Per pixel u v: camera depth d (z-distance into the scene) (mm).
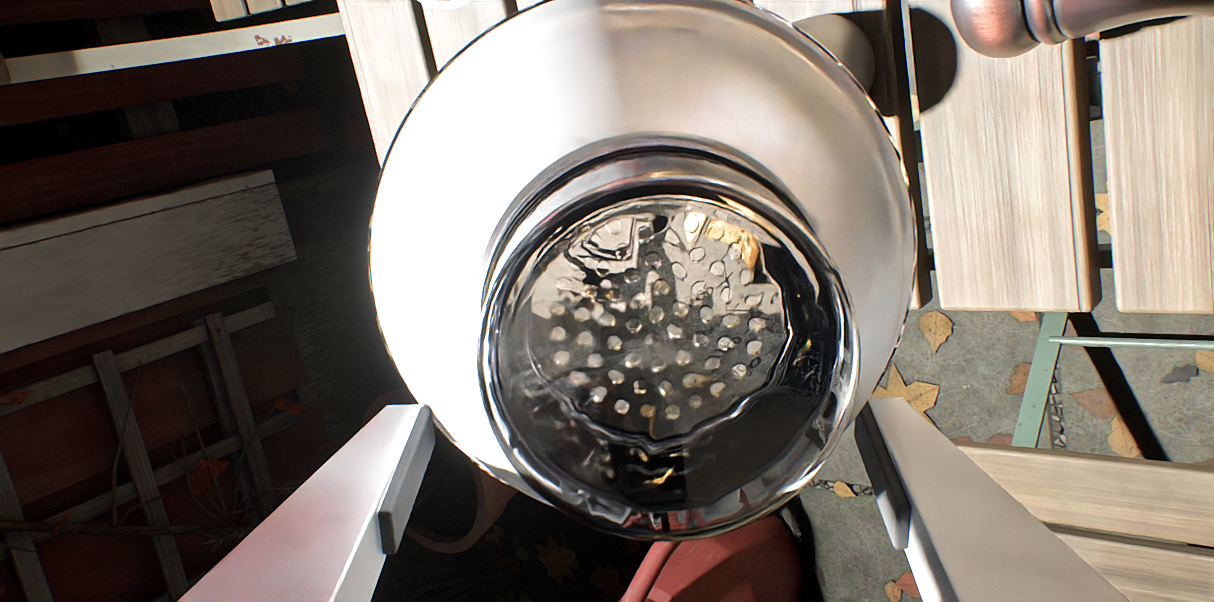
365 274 1813
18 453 1406
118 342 1516
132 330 1530
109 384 1450
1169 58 394
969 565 139
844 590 1492
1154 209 412
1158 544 742
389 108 649
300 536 149
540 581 1892
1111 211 422
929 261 489
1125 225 420
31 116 1428
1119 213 420
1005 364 1246
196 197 1553
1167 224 412
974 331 1255
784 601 1485
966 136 445
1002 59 427
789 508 1502
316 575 140
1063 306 444
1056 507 769
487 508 1528
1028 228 442
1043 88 422
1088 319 1173
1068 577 136
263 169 1741
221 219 1583
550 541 1834
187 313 1590
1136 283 425
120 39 1535
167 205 1521
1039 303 449
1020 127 431
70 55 1094
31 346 1414
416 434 177
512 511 1878
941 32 438
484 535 1939
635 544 1713
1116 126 411
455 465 1561
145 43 1136
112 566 1500
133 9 1527
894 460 164
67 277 1423
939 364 1295
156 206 1510
